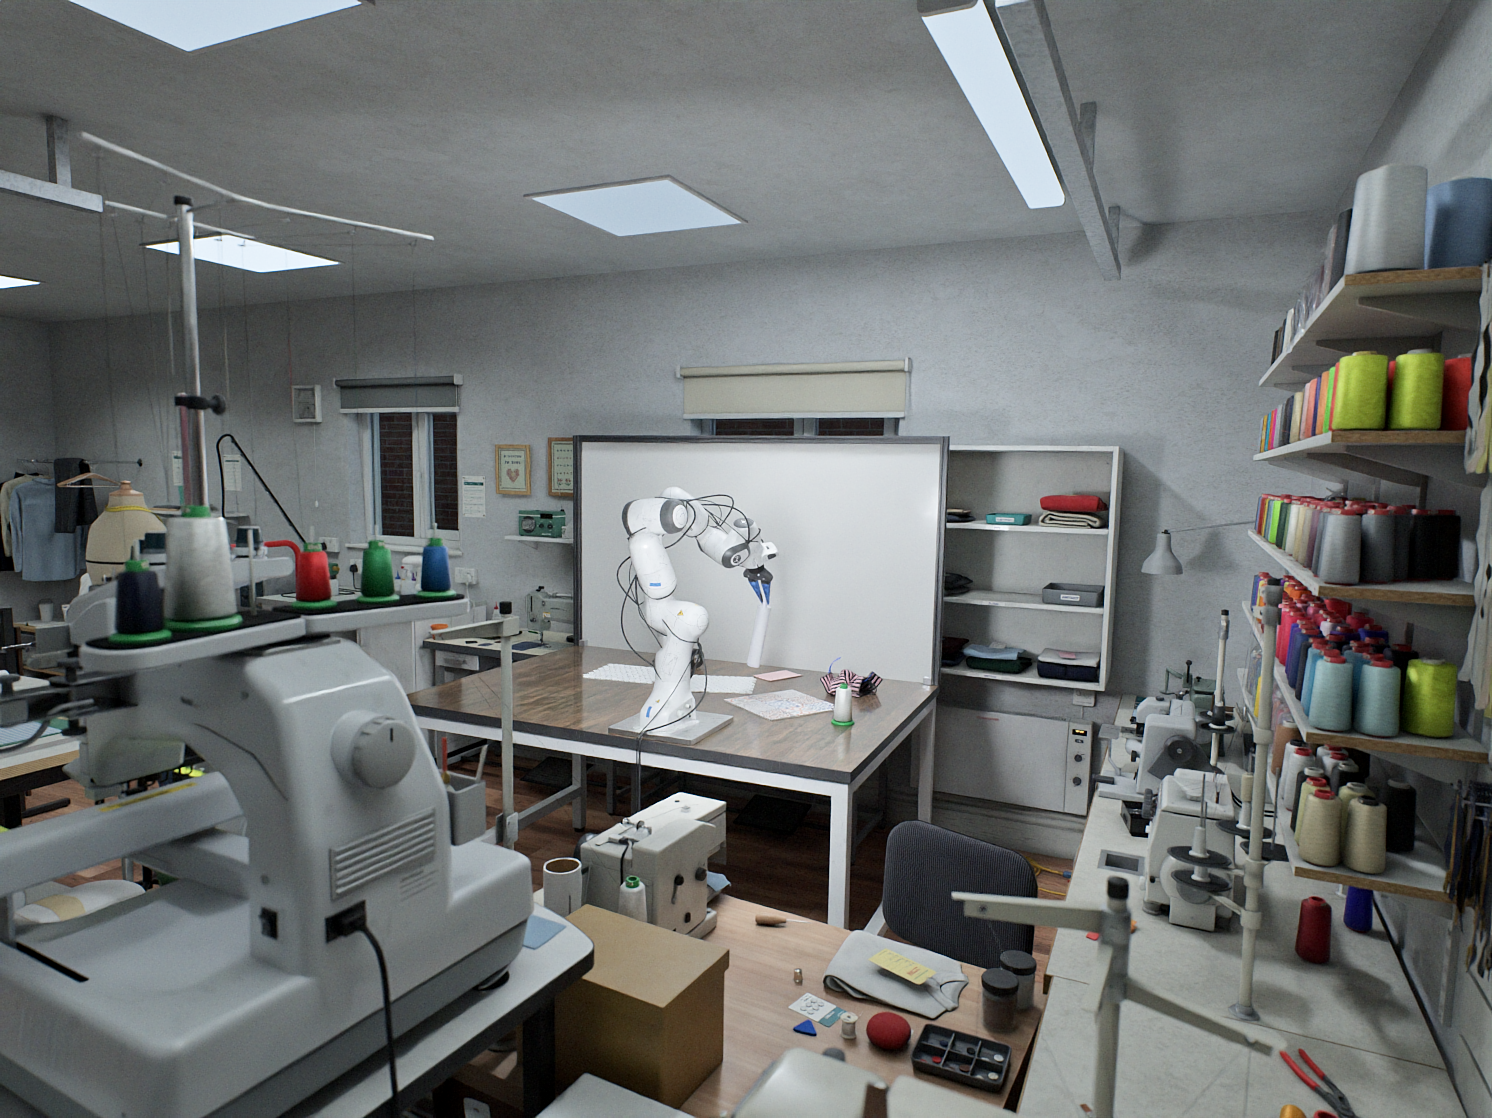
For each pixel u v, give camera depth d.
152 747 1.218
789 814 4.173
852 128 2.689
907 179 3.148
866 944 1.842
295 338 5.772
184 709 1.042
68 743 2.433
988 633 4.050
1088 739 3.834
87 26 2.141
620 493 4.000
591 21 2.072
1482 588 1.304
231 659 0.992
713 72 2.327
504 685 1.649
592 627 4.123
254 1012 0.879
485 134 2.794
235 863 1.097
